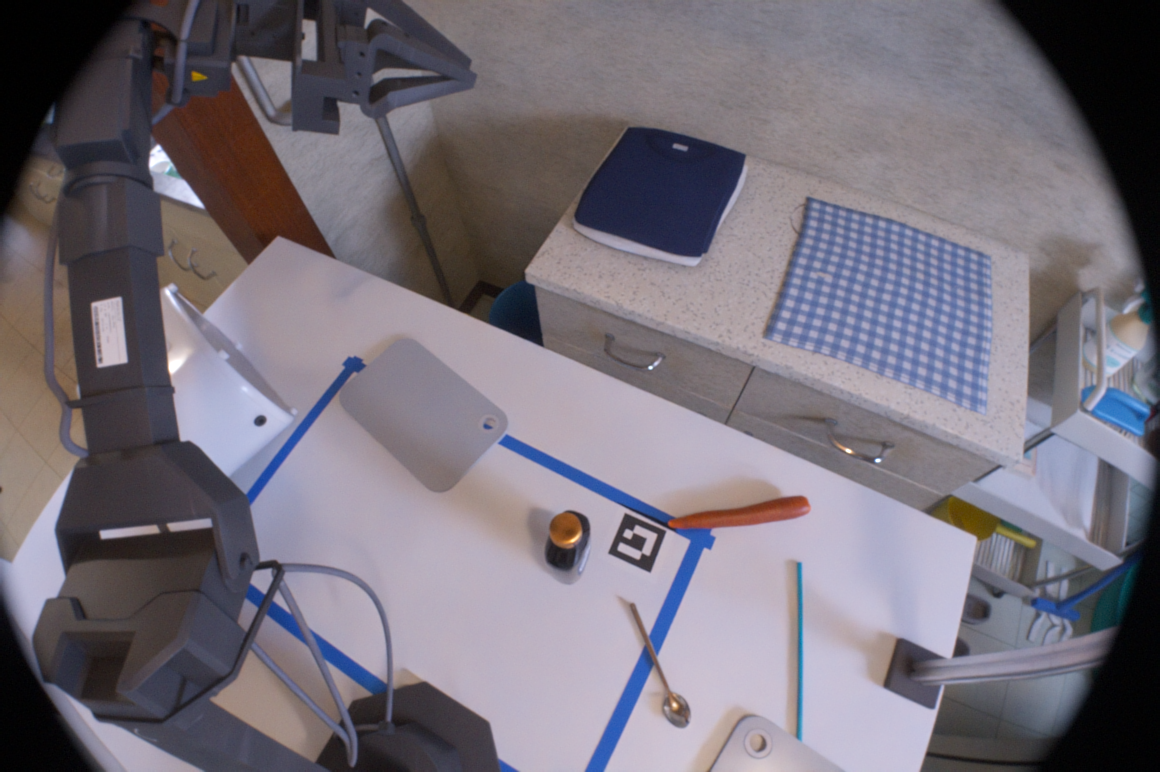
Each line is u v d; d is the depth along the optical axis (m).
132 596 0.211
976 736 1.134
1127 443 0.682
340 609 0.600
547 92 1.054
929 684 0.503
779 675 0.544
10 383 1.826
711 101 0.911
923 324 0.762
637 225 0.826
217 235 1.162
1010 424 0.680
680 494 0.645
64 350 1.879
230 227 0.955
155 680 0.196
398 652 0.576
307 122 0.255
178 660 0.202
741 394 0.873
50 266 0.235
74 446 0.218
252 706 0.551
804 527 0.618
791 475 0.649
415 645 0.578
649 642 0.564
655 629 0.574
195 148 0.756
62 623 0.196
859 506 0.625
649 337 0.861
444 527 0.641
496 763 0.511
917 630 0.553
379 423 0.704
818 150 0.890
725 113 0.918
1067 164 0.671
